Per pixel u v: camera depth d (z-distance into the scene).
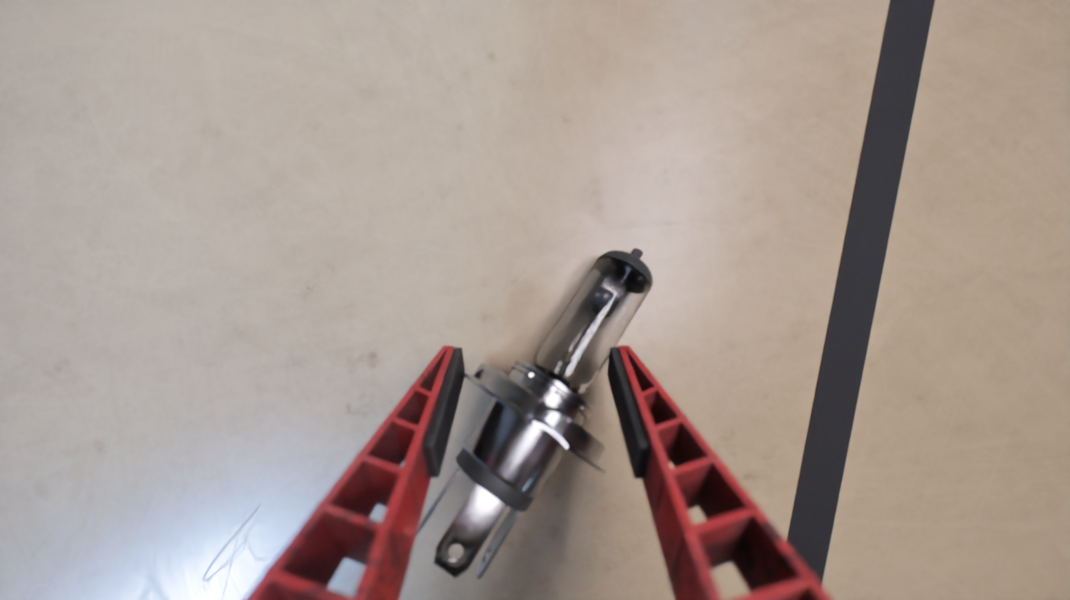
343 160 0.116
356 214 0.116
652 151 0.115
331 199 0.116
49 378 0.118
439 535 0.117
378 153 0.116
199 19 0.116
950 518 0.115
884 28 0.113
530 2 0.115
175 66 0.116
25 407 0.119
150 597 0.119
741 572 0.059
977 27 0.113
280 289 0.117
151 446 0.118
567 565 0.117
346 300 0.117
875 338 0.115
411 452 0.066
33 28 0.117
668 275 0.115
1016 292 0.114
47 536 0.119
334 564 0.060
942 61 0.113
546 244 0.116
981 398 0.114
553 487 0.117
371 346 0.117
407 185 0.116
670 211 0.115
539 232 0.116
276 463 0.118
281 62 0.116
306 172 0.116
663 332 0.115
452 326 0.116
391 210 0.116
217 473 0.118
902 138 0.113
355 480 0.064
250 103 0.116
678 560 0.055
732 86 0.114
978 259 0.114
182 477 0.118
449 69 0.115
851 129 0.114
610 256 0.101
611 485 0.116
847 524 0.116
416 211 0.116
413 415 0.082
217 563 0.118
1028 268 0.114
